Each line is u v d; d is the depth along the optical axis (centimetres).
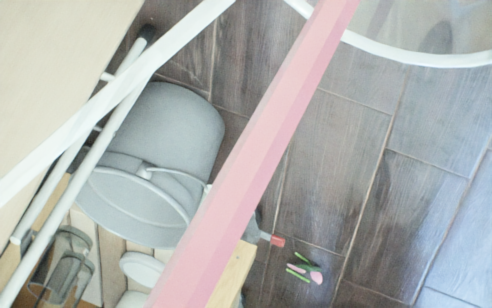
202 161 220.0
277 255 264.6
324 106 211.1
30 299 297.9
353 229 242.6
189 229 9.2
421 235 234.5
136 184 233.7
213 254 8.8
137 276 254.5
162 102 220.5
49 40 192.6
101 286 275.6
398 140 211.0
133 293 266.6
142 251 248.9
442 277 245.0
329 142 219.9
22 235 179.6
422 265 244.0
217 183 9.7
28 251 180.5
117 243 250.3
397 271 250.1
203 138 220.8
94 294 278.7
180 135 217.4
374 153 217.2
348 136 215.9
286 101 10.8
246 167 9.8
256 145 10.1
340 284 264.7
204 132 221.3
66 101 186.9
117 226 230.3
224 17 200.8
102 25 194.9
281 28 197.4
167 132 216.7
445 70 190.2
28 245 181.5
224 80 216.3
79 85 188.6
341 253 252.7
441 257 238.5
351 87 203.5
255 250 243.2
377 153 216.8
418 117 203.2
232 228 9.2
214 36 206.8
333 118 213.1
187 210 214.4
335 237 248.1
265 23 198.0
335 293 269.8
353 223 240.6
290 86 11.0
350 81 202.2
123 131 217.6
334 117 212.7
